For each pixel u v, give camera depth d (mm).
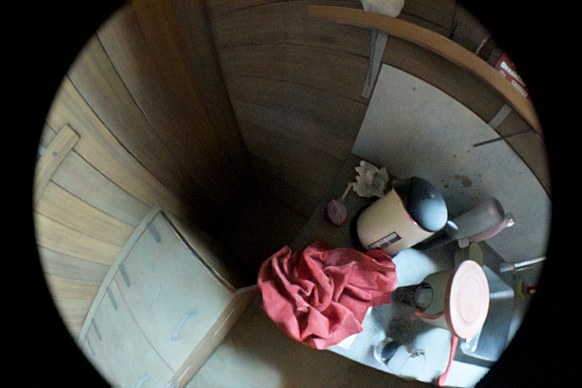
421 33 88
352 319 285
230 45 411
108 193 361
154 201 597
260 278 337
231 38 381
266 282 317
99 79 164
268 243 1295
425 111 280
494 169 214
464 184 321
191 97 512
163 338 306
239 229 1354
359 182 467
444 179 370
